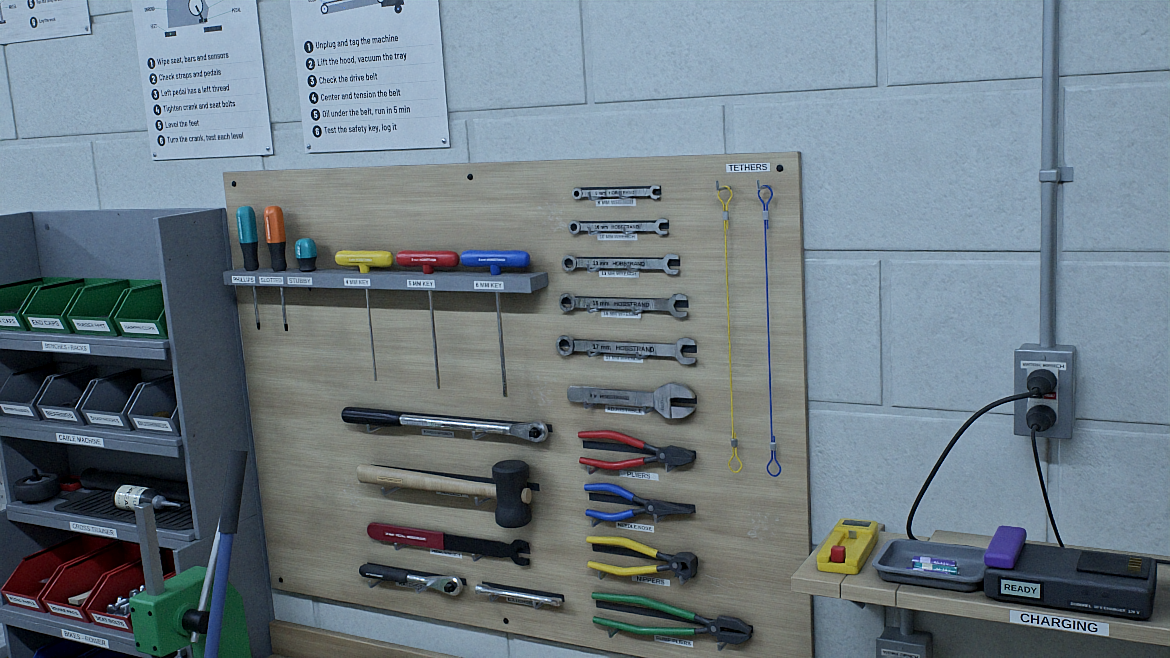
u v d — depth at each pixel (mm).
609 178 1646
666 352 1647
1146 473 1406
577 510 1781
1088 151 1367
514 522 1774
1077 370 1420
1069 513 1458
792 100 1524
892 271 1503
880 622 1604
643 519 1730
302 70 1879
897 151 1469
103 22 2075
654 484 1709
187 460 1969
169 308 1919
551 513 1805
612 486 1728
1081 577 1270
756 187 1548
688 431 1666
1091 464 1434
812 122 1512
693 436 1664
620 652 1796
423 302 1841
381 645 2011
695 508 1685
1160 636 1232
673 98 1599
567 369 1740
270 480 2075
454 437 1864
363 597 2025
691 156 1583
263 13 1899
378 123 1829
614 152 1653
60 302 2152
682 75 1583
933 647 1575
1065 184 1387
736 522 1659
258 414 2057
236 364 2053
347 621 2078
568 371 1740
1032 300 1429
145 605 1743
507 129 1727
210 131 1997
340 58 1839
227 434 2040
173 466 2193
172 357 1937
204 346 1987
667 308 1633
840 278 1536
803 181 1533
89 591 2211
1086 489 1442
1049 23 1338
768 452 1614
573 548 1798
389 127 1821
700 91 1576
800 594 1634
